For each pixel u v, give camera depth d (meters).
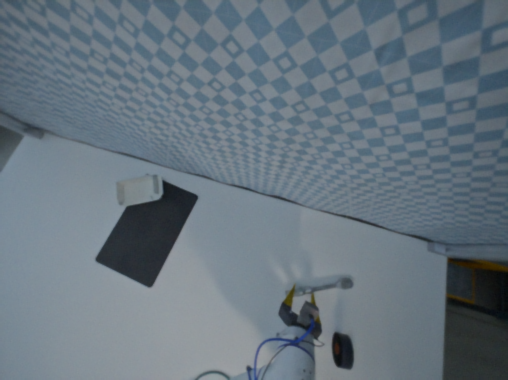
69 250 0.766
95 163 0.860
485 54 0.167
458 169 0.322
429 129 0.257
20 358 0.675
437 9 0.152
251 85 0.280
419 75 0.201
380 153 0.334
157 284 0.736
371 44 0.187
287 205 0.815
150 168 0.855
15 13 0.271
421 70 0.196
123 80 0.356
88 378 0.661
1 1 0.258
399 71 0.203
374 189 0.479
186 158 0.686
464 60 0.176
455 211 0.478
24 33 0.306
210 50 0.245
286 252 0.767
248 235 0.784
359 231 0.789
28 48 0.342
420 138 0.276
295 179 0.582
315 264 0.757
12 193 0.824
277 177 0.603
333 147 0.368
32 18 0.271
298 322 0.563
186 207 0.809
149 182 0.830
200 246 0.772
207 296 0.726
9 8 0.266
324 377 0.664
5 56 0.394
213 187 0.834
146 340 0.690
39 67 0.391
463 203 0.430
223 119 0.384
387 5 0.157
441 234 0.679
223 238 0.780
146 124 0.500
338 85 0.239
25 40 0.323
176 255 0.763
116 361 0.674
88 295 0.726
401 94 0.226
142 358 0.676
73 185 0.834
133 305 0.718
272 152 0.449
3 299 0.721
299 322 0.562
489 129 0.233
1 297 0.723
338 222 0.798
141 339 0.691
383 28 0.173
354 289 0.734
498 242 0.580
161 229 0.786
